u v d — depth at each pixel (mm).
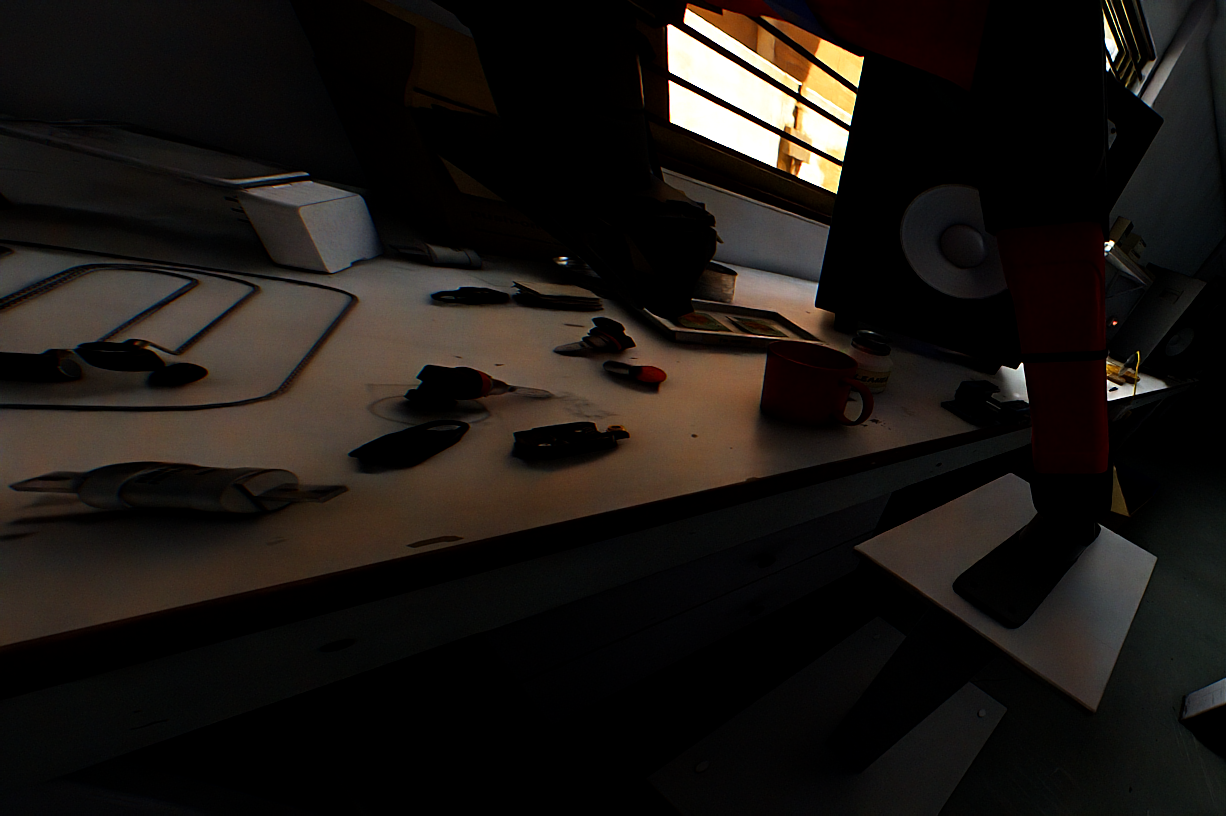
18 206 273
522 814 536
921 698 491
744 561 617
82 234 274
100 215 294
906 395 604
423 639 233
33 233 260
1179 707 1134
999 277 749
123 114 378
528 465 257
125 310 240
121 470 159
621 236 245
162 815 216
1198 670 1295
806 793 659
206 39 380
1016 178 170
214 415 210
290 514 187
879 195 602
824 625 929
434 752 552
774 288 813
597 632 495
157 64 374
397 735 552
